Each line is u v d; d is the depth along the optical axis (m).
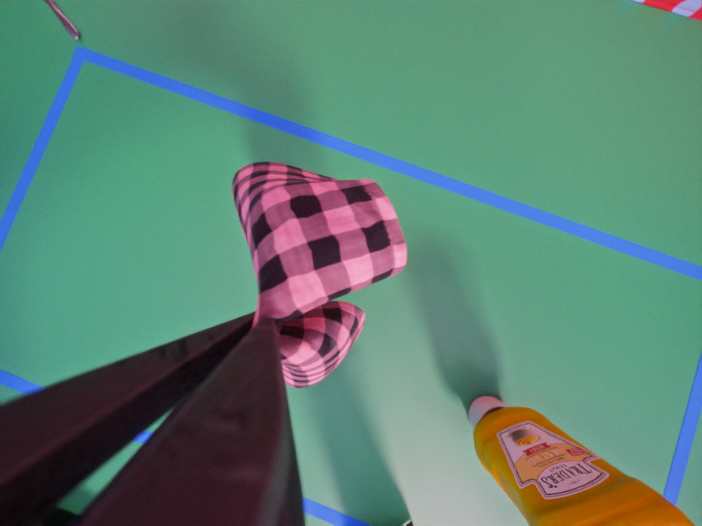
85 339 0.280
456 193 0.280
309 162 0.287
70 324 0.281
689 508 0.253
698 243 0.270
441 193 0.281
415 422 0.265
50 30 0.306
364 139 0.287
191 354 0.061
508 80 0.288
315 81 0.293
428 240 0.278
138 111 0.296
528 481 0.167
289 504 0.055
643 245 0.272
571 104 0.284
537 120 0.284
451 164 0.283
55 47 0.304
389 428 0.266
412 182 0.283
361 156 0.286
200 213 0.286
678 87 0.282
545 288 0.271
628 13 0.289
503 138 0.283
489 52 0.290
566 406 0.263
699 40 0.285
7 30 0.307
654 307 0.267
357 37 0.296
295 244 0.095
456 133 0.285
